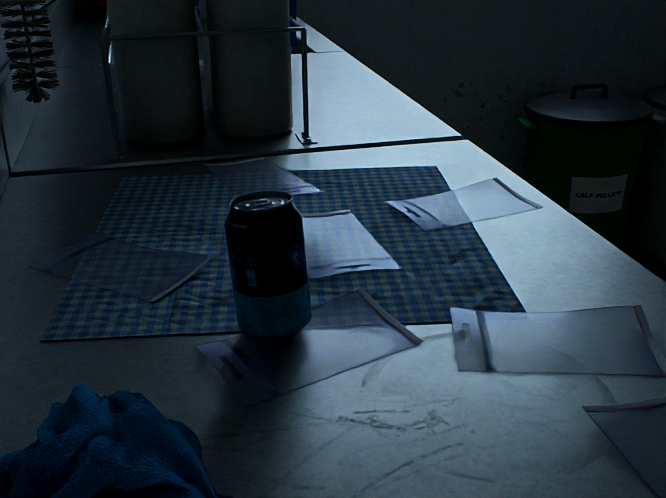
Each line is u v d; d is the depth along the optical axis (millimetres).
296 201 867
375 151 1038
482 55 2606
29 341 605
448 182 924
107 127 1161
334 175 948
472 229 791
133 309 647
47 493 403
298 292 581
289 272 570
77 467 409
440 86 2614
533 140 2505
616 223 2517
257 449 484
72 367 570
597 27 2662
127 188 915
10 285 692
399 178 935
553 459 472
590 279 689
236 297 587
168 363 574
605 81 2751
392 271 706
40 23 977
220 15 1027
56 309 648
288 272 570
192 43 1041
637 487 449
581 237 773
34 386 549
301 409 521
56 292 679
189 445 439
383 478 458
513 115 2720
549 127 2414
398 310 640
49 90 1387
